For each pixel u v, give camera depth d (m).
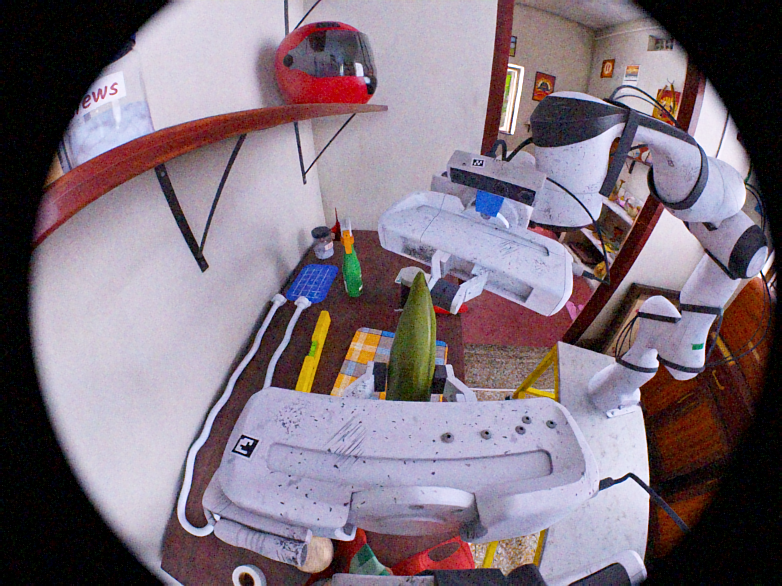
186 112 0.261
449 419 0.119
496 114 0.641
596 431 0.538
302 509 0.069
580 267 0.201
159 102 0.200
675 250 0.806
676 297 0.947
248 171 0.480
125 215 0.209
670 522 0.391
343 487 0.081
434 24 0.461
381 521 0.075
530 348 1.464
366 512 0.074
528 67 2.085
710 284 0.256
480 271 0.197
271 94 0.471
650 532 0.478
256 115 0.145
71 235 0.126
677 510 0.394
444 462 0.097
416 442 0.105
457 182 0.212
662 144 0.157
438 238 0.214
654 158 0.200
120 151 0.055
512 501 0.067
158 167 0.245
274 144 0.553
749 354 0.374
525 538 0.671
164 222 0.286
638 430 0.508
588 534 0.327
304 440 0.100
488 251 0.201
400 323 0.165
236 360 0.514
